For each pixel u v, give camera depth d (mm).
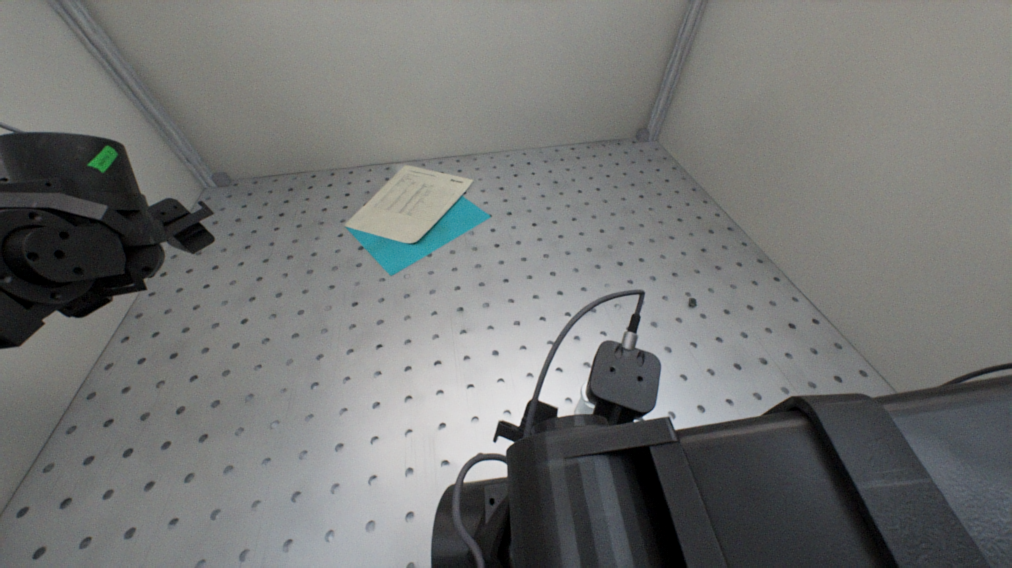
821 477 98
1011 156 392
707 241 754
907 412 100
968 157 424
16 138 226
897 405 102
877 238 529
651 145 1020
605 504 109
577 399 528
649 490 118
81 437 493
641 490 115
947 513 85
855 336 581
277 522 428
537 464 122
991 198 411
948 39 426
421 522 428
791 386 541
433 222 783
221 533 421
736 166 767
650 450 112
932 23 437
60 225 219
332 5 676
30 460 468
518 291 664
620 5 772
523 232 773
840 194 570
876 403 102
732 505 101
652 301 649
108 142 258
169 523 428
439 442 488
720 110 786
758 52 674
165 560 404
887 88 490
